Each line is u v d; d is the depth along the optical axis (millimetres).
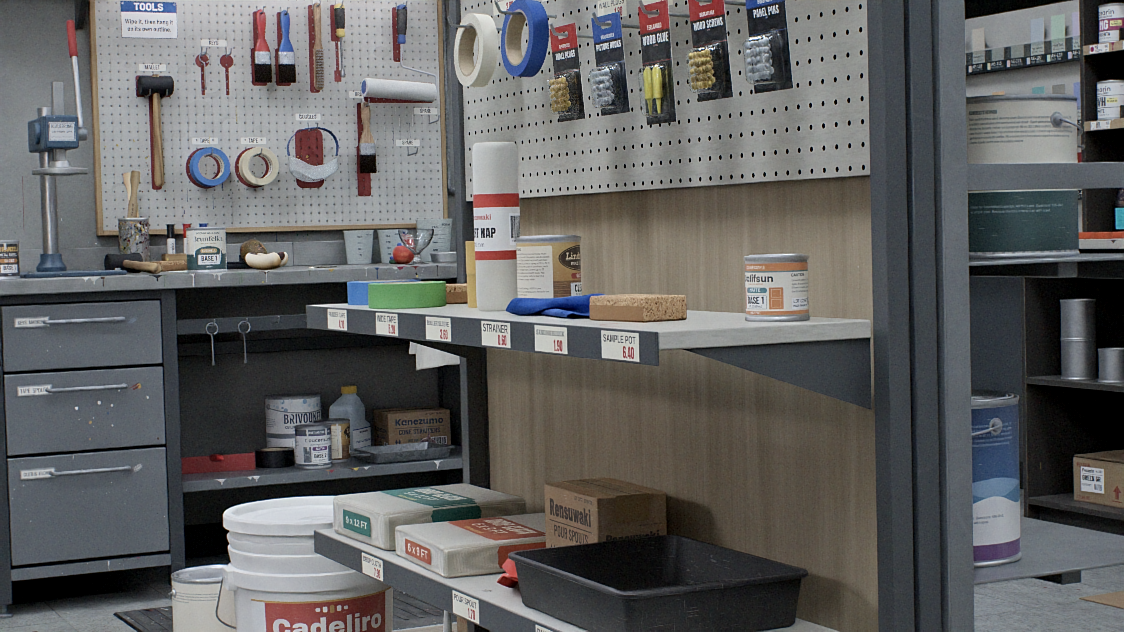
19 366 4798
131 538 4941
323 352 5827
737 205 2356
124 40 5495
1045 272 2162
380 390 5915
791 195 2244
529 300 2351
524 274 2429
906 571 2037
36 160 5418
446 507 2783
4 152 5377
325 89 5776
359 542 2828
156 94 5498
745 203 2338
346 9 5798
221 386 5685
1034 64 6381
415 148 5915
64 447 4855
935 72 2041
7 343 4783
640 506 2426
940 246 2047
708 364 2438
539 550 2345
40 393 4822
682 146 2414
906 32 2021
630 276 2621
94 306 4879
